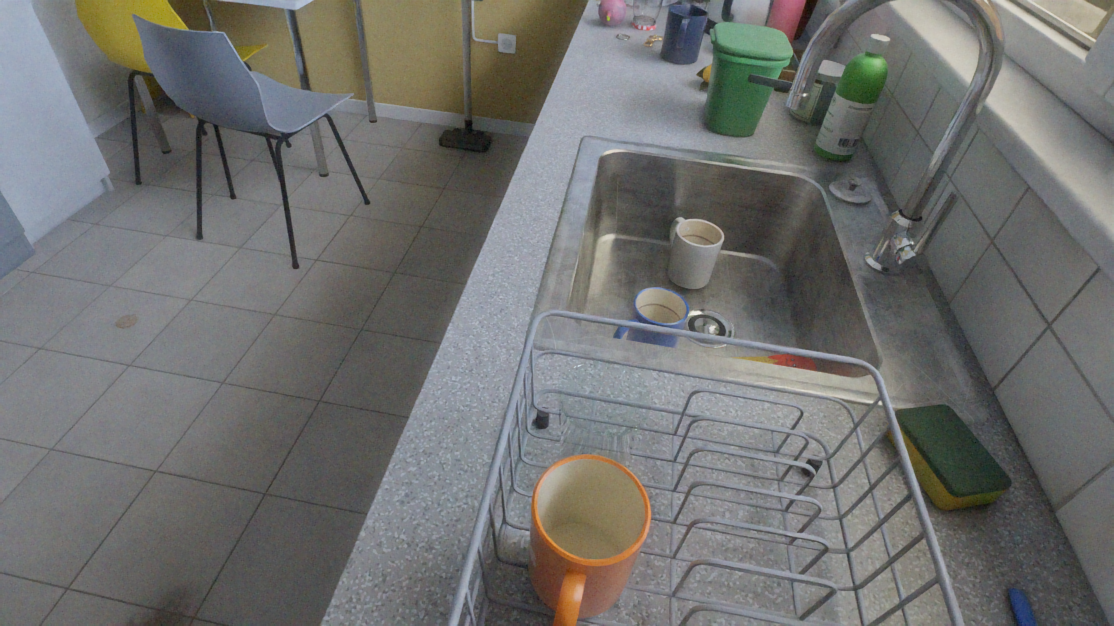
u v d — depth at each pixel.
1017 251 0.656
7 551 1.317
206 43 1.641
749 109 1.053
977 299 0.713
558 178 0.938
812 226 0.975
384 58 2.867
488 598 0.429
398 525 0.495
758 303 1.005
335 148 2.786
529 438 0.569
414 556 0.476
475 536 0.364
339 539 1.396
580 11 2.580
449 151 2.837
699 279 1.003
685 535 0.434
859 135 1.019
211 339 1.838
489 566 0.474
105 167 2.327
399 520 0.498
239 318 1.914
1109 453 0.500
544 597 0.423
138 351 1.781
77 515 1.392
